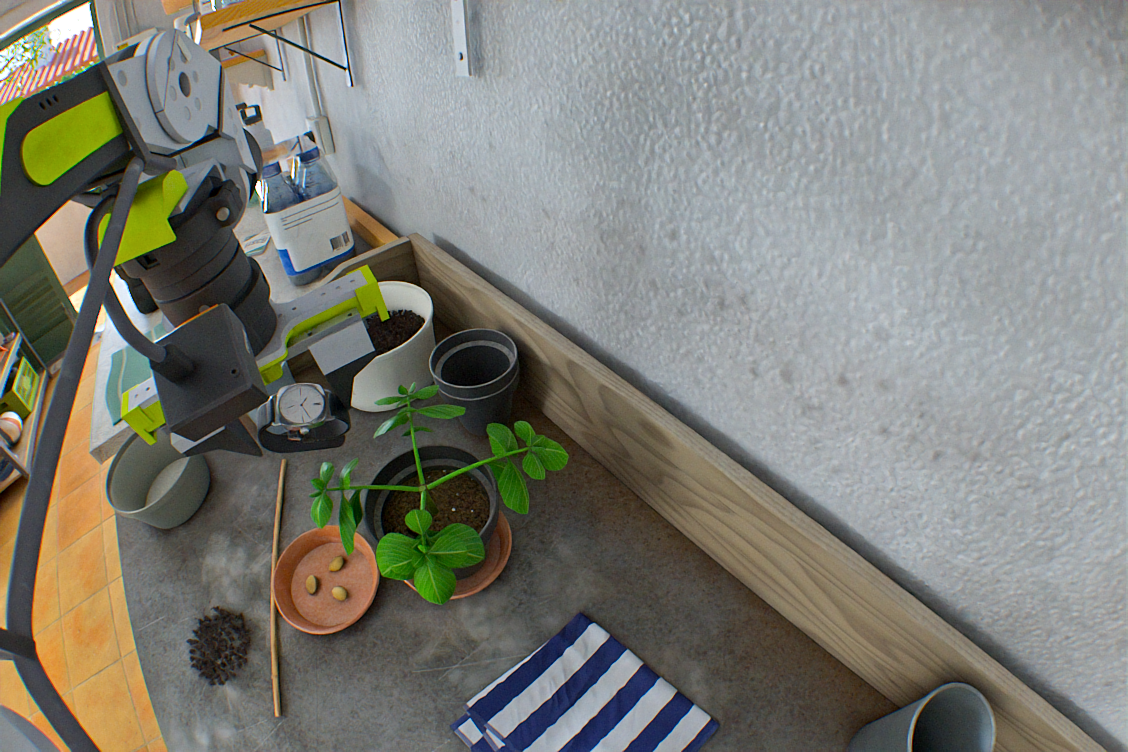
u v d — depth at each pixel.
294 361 0.585
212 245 0.175
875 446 0.267
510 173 0.430
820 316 0.259
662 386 0.417
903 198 0.185
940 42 0.129
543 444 0.351
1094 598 0.153
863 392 0.258
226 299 0.194
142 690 0.826
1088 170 0.104
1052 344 0.151
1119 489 0.134
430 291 0.653
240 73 1.013
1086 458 0.150
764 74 0.205
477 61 0.374
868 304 0.229
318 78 0.733
